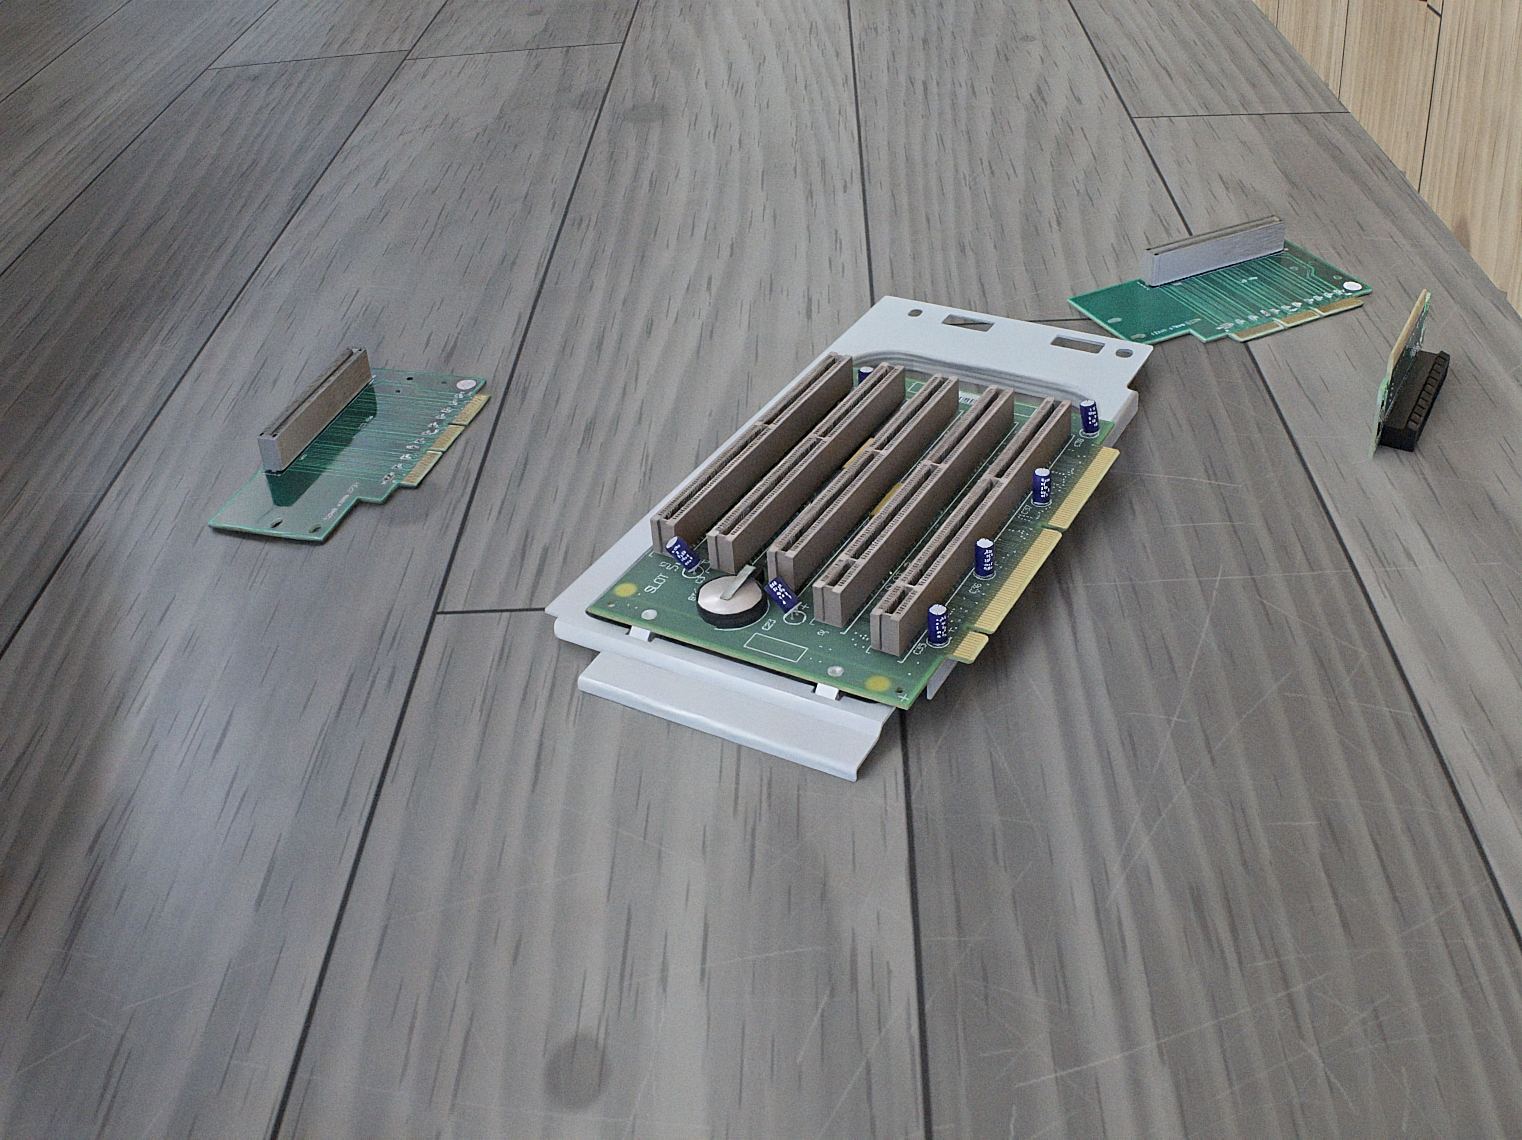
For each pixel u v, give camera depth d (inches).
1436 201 28.48
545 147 34.49
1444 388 23.25
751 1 43.10
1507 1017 13.83
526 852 16.71
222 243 31.50
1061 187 30.54
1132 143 32.29
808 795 17.13
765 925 15.63
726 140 33.96
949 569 18.91
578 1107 13.97
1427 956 14.54
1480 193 26.34
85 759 18.45
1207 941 14.98
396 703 18.94
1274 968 14.62
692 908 15.89
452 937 15.78
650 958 15.38
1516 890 15.09
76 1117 14.12
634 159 33.42
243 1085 14.37
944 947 15.22
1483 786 16.33
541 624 20.04
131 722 18.97
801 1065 14.19
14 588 21.62
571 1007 14.94
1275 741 17.22
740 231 29.80
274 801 17.63
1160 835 16.20
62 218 33.67
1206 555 20.19
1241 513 20.91
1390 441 21.93
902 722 18.00
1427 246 27.40
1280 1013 14.18
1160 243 28.12
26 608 21.19
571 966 15.37
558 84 38.17
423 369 26.10
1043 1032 14.27
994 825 16.53
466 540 21.76
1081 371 23.74
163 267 30.75
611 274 28.62
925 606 18.50
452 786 17.65
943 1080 13.93
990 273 27.53
